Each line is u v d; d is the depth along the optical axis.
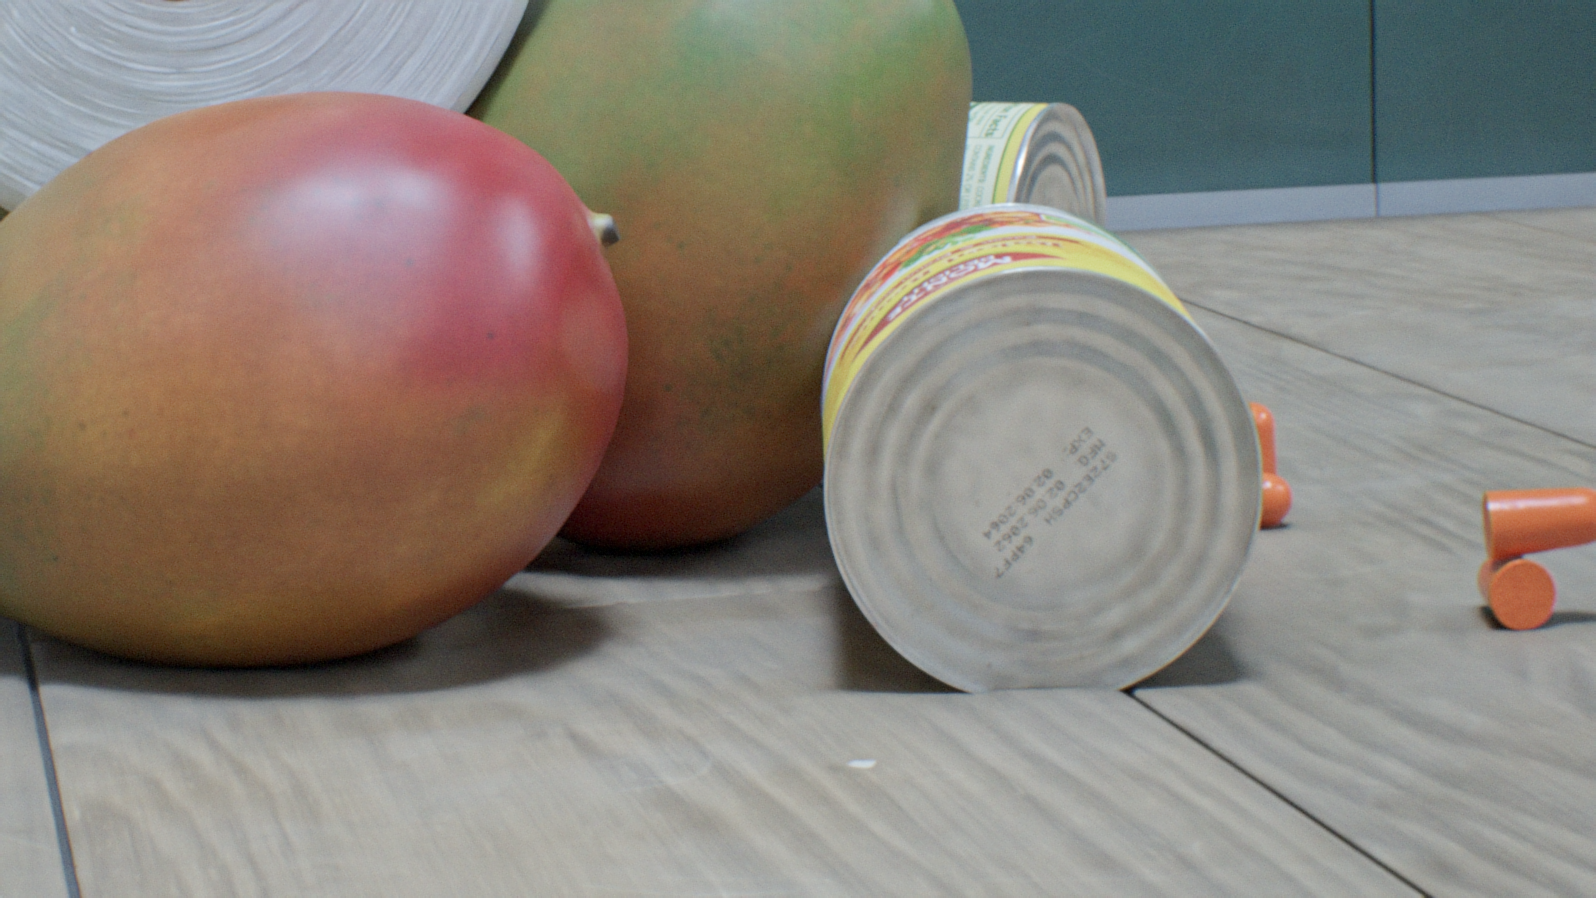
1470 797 0.536
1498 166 1.317
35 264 0.651
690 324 0.705
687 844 0.533
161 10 0.712
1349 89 1.304
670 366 0.708
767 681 0.634
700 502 0.726
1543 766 0.551
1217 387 0.611
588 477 0.655
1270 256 1.203
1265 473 0.750
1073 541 0.617
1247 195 1.299
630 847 0.533
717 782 0.568
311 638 0.642
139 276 0.633
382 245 0.626
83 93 0.713
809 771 0.572
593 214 0.661
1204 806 0.540
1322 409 0.895
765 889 0.509
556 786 0.569
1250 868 0.507
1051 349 0.613
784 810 0.550
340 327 0.620
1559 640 0.635
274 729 0.611
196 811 0.560
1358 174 1.308
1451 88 1.311
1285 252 1.213
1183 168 1.296
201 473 0.623
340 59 0.720
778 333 0.706
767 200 0.700
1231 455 0.612
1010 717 0.601
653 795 0.562
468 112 0.734
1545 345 0.984
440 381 0.621
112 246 0.640
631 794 0.563
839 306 0.708
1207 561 0.615
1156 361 0.611
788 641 0.664
